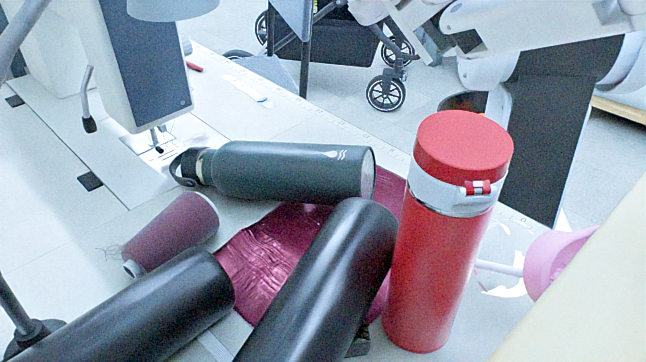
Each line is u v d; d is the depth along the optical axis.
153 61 0.558
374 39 2.121
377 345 0.453
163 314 0.407
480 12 0.125
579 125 0.644
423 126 0.334
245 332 0.466
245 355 0.350
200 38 2.911
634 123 2.129
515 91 0.629
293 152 0.551
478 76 0.607
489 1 0.124
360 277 0.393
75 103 0.811
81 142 0.721
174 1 0.429
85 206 0.610
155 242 0.493
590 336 0.188
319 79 2.485
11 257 0.545
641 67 0.577
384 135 2.079
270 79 1.457
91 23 0.511
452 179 0.311
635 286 0.207
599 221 1.656
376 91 2.183
